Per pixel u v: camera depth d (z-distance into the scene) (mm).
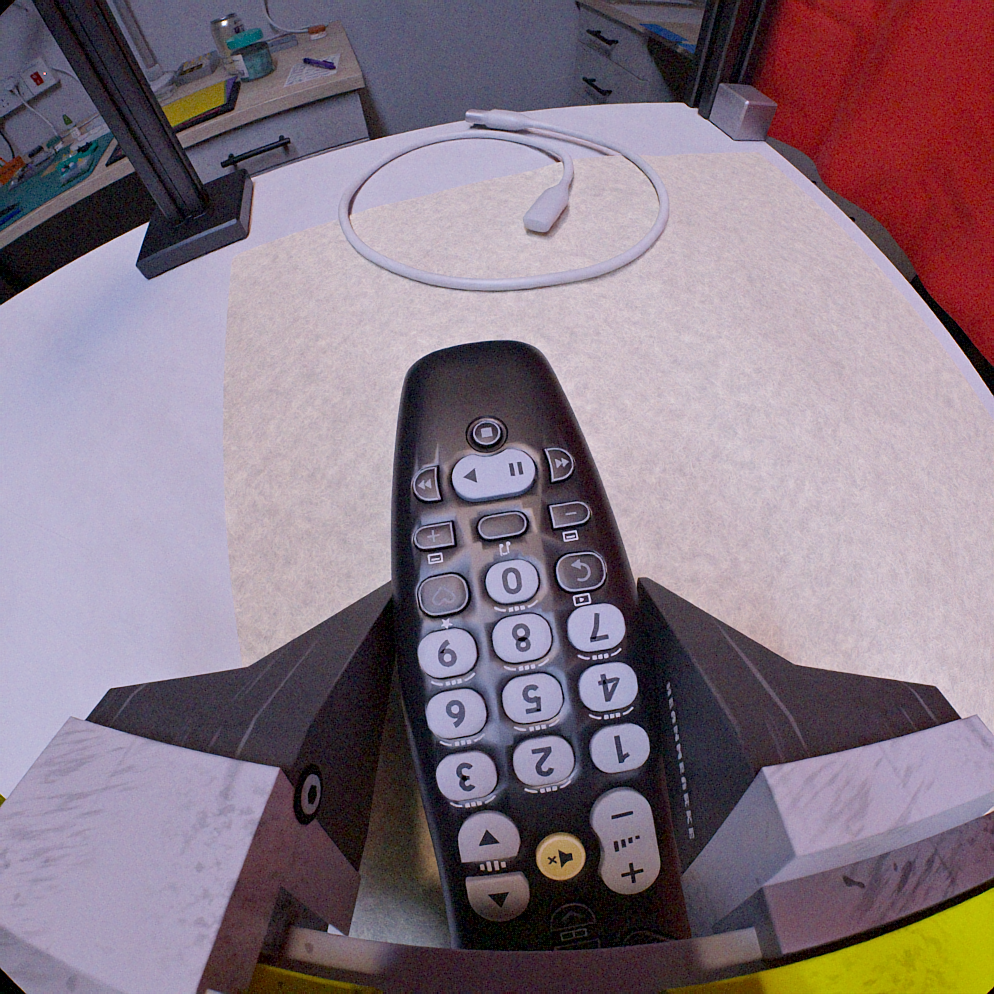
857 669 101
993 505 120
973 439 131
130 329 165
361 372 144
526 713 78
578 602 87
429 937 82
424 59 921
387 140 214
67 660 110
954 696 94
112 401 149
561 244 165
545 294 153
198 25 640
